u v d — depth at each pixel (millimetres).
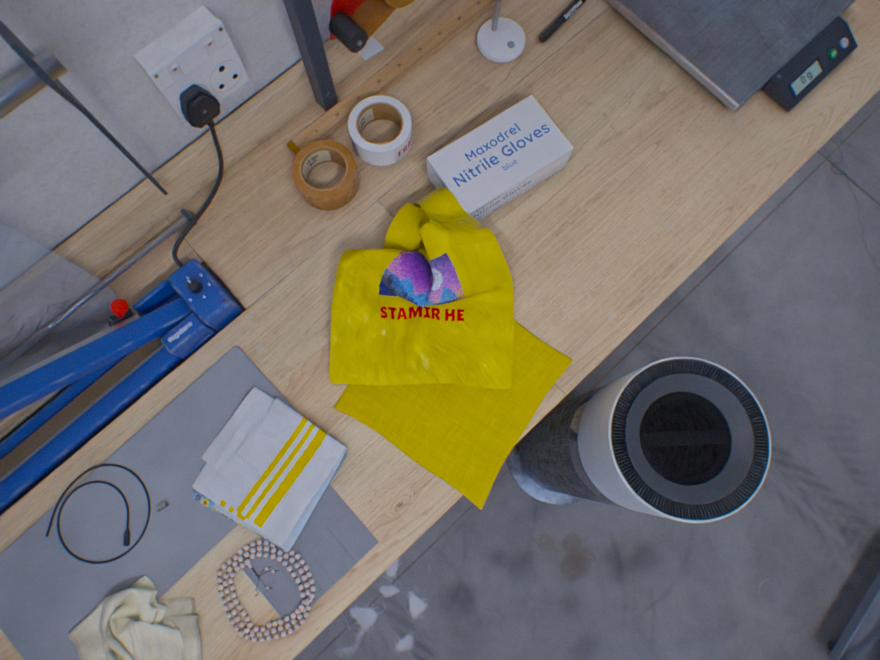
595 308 982
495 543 1732
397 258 922
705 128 1059
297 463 905
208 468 909
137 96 821
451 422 937
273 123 1024
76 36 693
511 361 958
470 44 1093
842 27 1064
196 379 945
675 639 1678
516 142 976
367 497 911
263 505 892
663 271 998
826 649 1676
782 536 1744
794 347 1873
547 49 1092
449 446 929
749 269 1930
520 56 1088
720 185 1034
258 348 961
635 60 1089
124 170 908
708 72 1035
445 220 923
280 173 1031
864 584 1716
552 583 1709
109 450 923
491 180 960
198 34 772
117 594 849
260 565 887
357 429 934
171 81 789
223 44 805
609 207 1023
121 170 904
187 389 941
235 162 1031
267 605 875
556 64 1085
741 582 1714
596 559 1725
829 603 1703
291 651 861
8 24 628
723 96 1030
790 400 1835
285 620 864
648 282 993
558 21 1087
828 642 1649
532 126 983
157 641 847
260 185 1026
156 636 846
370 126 1053
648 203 1025
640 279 994
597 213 1020
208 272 961
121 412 968
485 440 931
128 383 959
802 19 1062
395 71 1071
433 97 1067
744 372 1853
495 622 1684
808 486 1777
